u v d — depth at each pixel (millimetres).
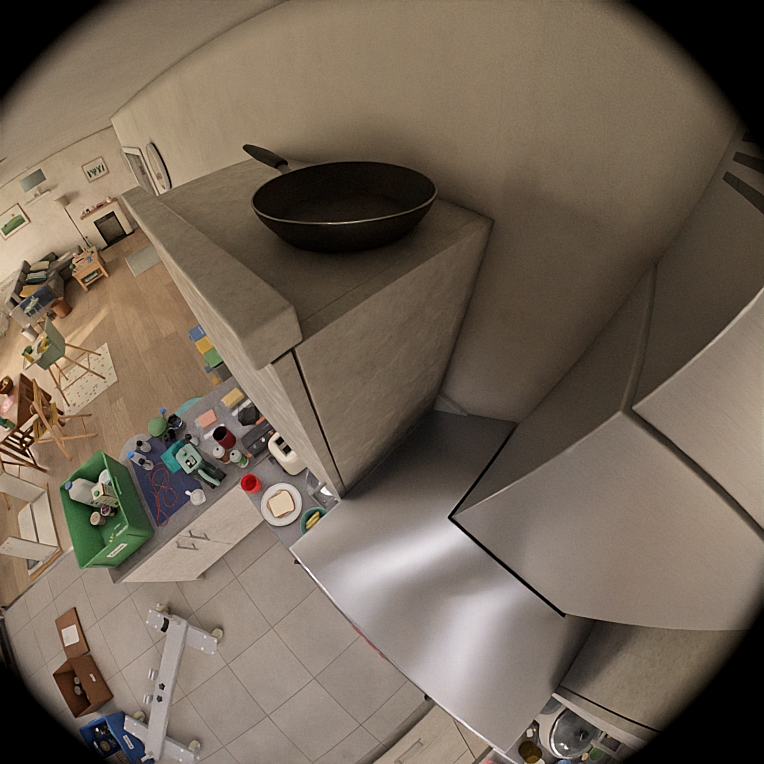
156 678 1261
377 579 435
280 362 192
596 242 235
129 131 1401
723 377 69
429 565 406
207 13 222
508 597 348
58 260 4164
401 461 585
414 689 1327
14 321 3825
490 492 284
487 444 496
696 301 93
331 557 476
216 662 1396
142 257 4514
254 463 1361
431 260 256
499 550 345
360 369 284
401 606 409
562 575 250
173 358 2977
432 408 692
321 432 309
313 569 486
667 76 97
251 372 330
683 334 94
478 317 428
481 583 369
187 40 327
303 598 1691
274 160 331
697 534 99
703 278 93
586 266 259
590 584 215
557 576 260
